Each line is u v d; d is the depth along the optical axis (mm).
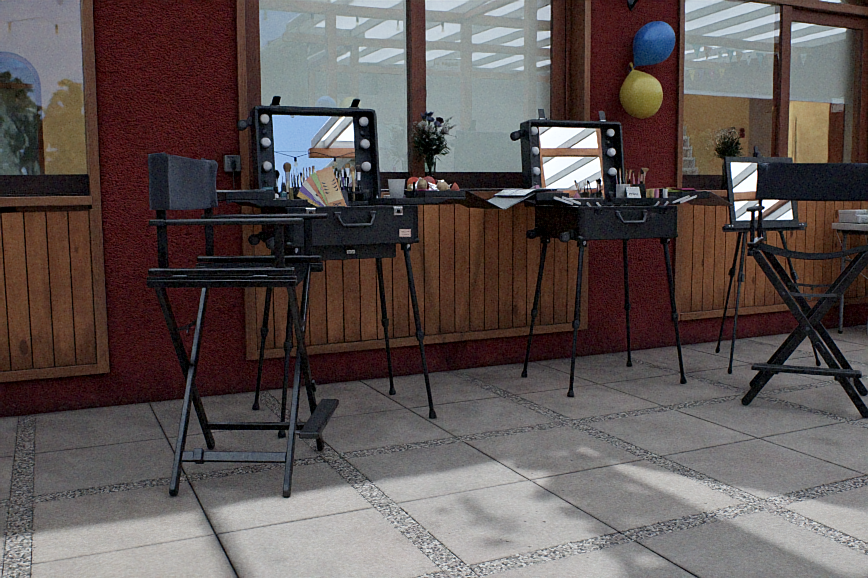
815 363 4735
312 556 2286
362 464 3062
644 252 5135
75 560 2255
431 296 4540
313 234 3391
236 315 4118
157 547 2342
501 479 2890
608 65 4890
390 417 3693
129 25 3778
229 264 3130
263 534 2435
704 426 3504
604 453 3163
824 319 5871
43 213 3693
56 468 3020
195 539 2397
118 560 2257
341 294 4322
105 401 3897
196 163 2901
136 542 2378
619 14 4887
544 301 4847
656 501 2667
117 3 3746
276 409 3845
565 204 4014
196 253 4007
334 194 3517
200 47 3919
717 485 2804
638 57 4822
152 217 3906
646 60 4808
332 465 3051
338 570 2200
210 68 3948
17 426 3572
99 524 2508
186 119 3926
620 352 5120
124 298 3889
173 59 3873
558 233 4153
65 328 3779
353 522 2522
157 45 3837
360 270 4353
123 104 3802
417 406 3881
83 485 2844
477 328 4679
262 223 2617
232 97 4005
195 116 3942
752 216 3728
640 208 4086
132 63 3800
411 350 4537
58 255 3737
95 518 2554
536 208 4344
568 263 4891
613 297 5070
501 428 3511
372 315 4406
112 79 3771
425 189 3626
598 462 3059
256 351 4156
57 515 2577
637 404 3876
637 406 3840
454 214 4553
